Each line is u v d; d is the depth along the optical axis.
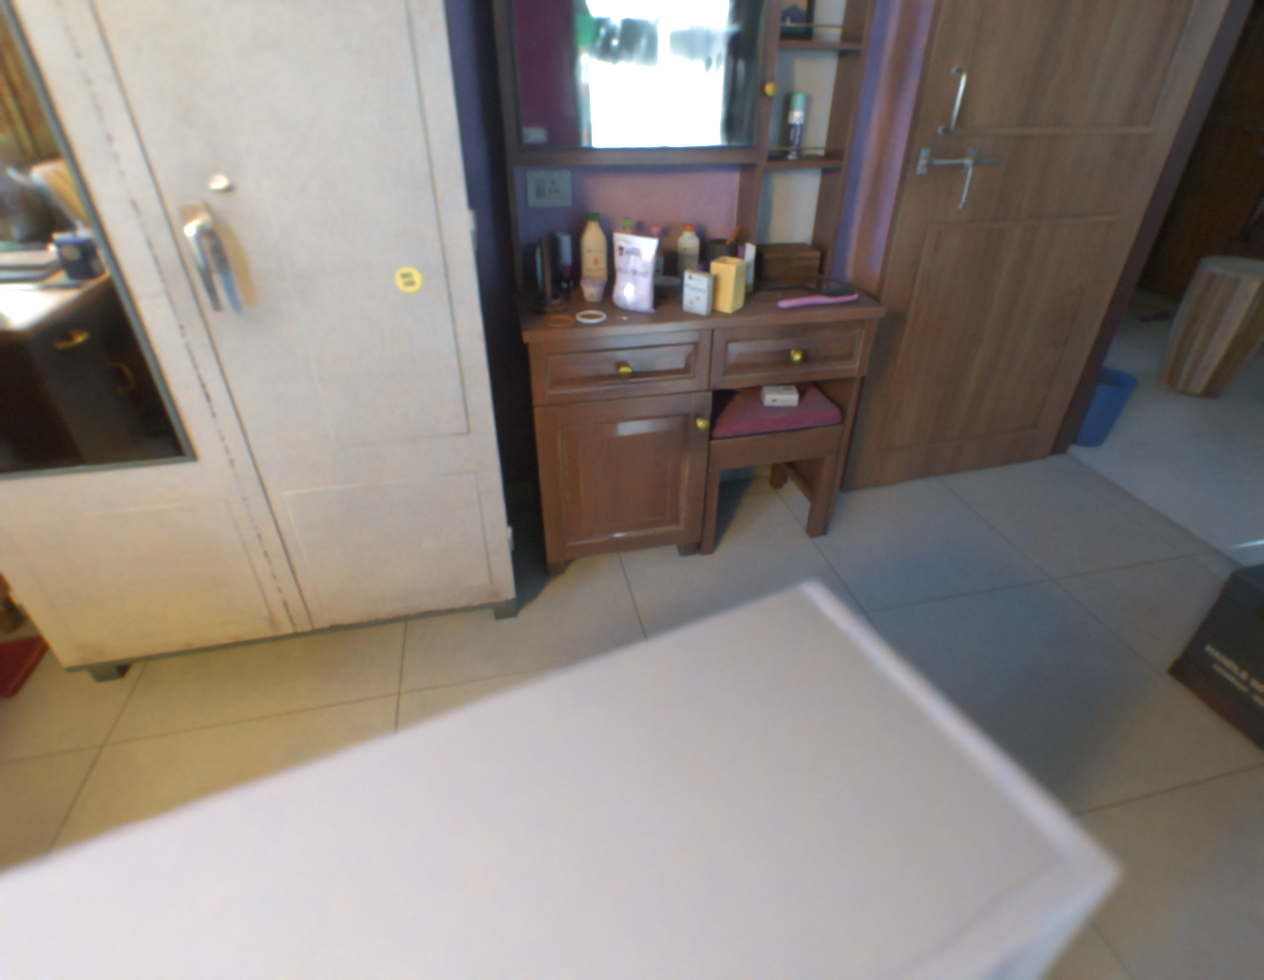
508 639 1.658
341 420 1.281
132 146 0.985
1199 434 2.650
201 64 0.958
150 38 0.930
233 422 1.233
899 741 0.562
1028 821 0.503
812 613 0.692
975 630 1.708
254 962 0.418
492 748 0.551
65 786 1.308
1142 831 1.261
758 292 1.710
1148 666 1.612
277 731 1.422
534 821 0.498
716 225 1.838
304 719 1.449
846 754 0.550
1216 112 3.857
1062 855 0.482
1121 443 2.577
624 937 0.433
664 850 0.481
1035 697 1.528
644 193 1.748
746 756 0.548
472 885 0.459
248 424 1.247
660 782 0.527
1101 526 2.106
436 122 1.064
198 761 1.359
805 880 0.465
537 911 0.445
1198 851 1.230
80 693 1.499
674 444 1.701
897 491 2.264
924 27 1.698
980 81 1.642
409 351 1.243
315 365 1.215
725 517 2.119
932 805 0.513
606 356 1.531
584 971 0.416
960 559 1.954
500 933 0.434
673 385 1.607
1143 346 3.491
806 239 1.898
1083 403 2.386
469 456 1.392
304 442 1.291
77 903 0.445
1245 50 3.681
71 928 0.432
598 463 1.674
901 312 1.935
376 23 0.978
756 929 0.438
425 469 1.384
